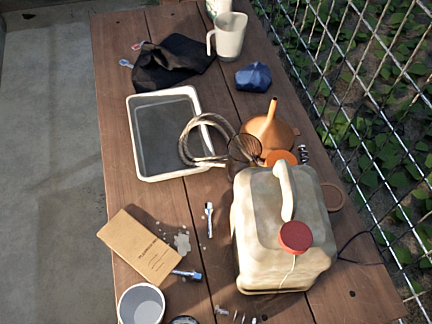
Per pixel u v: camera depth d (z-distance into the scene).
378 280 0.726
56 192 1.730
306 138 0.923
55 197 1.715
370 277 0.730
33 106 2.031
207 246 0.764
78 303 1.452
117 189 0.839
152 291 0.652
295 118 0.959
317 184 0.619
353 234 0.780
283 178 0.563
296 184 0.611
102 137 0.922
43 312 1.433
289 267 0.559
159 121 0.946
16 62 2.229
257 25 1.176
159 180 0.845
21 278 1.505
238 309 0.695
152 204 0.818
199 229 0.785
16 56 2.259
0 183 1.756
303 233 0.534
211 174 0.862
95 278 1.507
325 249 0.553
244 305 0.699
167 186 0.844
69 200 1.707
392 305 0.700
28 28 2.412
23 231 1.620
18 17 2.477
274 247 0.549
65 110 2.016
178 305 0.698
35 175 1.782
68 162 1.825
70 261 1.546
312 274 0.612
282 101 0.993
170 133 0.925
